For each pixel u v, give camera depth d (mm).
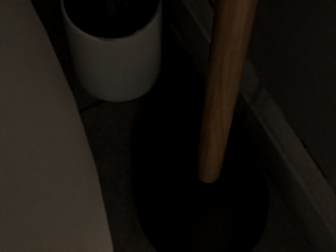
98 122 823
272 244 769
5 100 335
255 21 672
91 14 798
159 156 748
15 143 327
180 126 822
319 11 547
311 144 681
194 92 840
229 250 717
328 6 531
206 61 820
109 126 822
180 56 858
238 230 711
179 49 862
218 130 562
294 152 709
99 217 320
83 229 313
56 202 317
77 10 799
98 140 815
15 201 316
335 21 531
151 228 730
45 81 342
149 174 740
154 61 790
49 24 874
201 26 786
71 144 331
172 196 704
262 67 708
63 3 728
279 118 712
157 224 720
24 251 307
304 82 631
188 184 680
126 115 827
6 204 315
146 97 836
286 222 779
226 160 687
